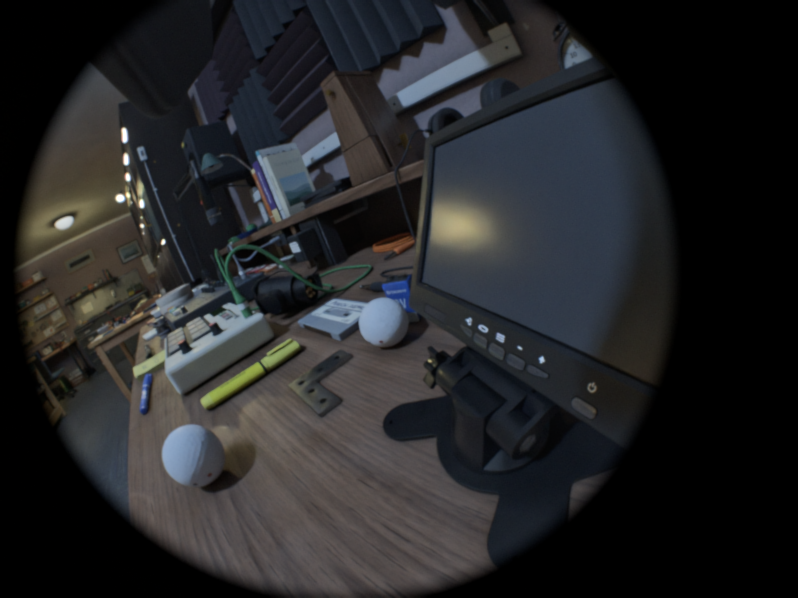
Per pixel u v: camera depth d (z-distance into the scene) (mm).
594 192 64
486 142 115
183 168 1220
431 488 103
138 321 1728
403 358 213
